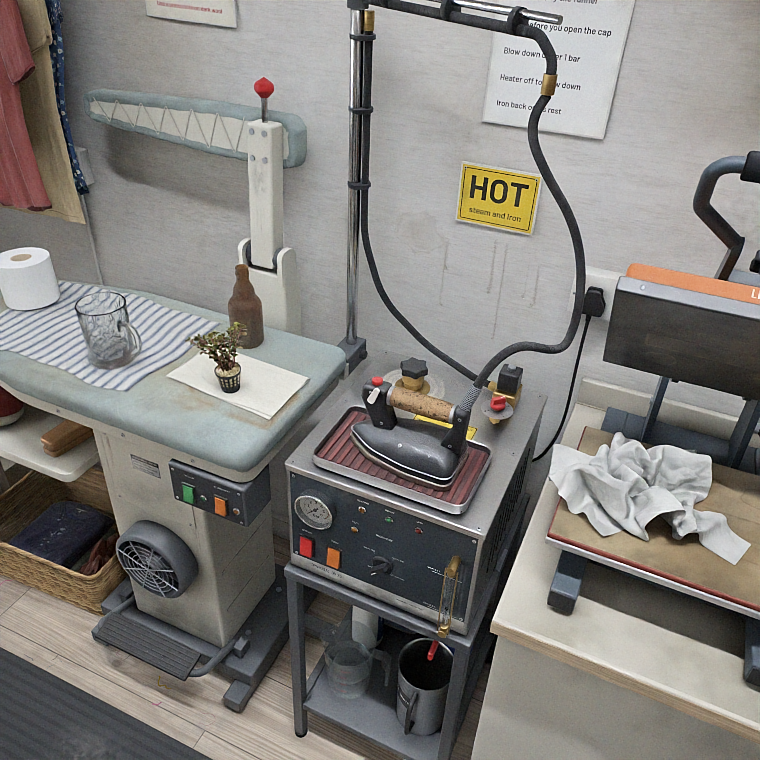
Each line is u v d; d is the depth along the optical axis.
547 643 1.010
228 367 1.308
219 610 1.689
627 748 1.120
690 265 1.258
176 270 1.814
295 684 1.585
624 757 1.135
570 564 1.067
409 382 1.367
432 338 1.580
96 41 1.553
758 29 1.046
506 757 1.282
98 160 1.731
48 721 1.717
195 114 1.437
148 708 1.755
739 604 0.925
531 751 1.238
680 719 1.034
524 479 1.444
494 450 1.249
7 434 1.679
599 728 1.125
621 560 0.971
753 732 0.926
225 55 1.436
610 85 1.158
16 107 1.443
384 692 1.652
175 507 1.524
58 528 2.104
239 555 1.703
